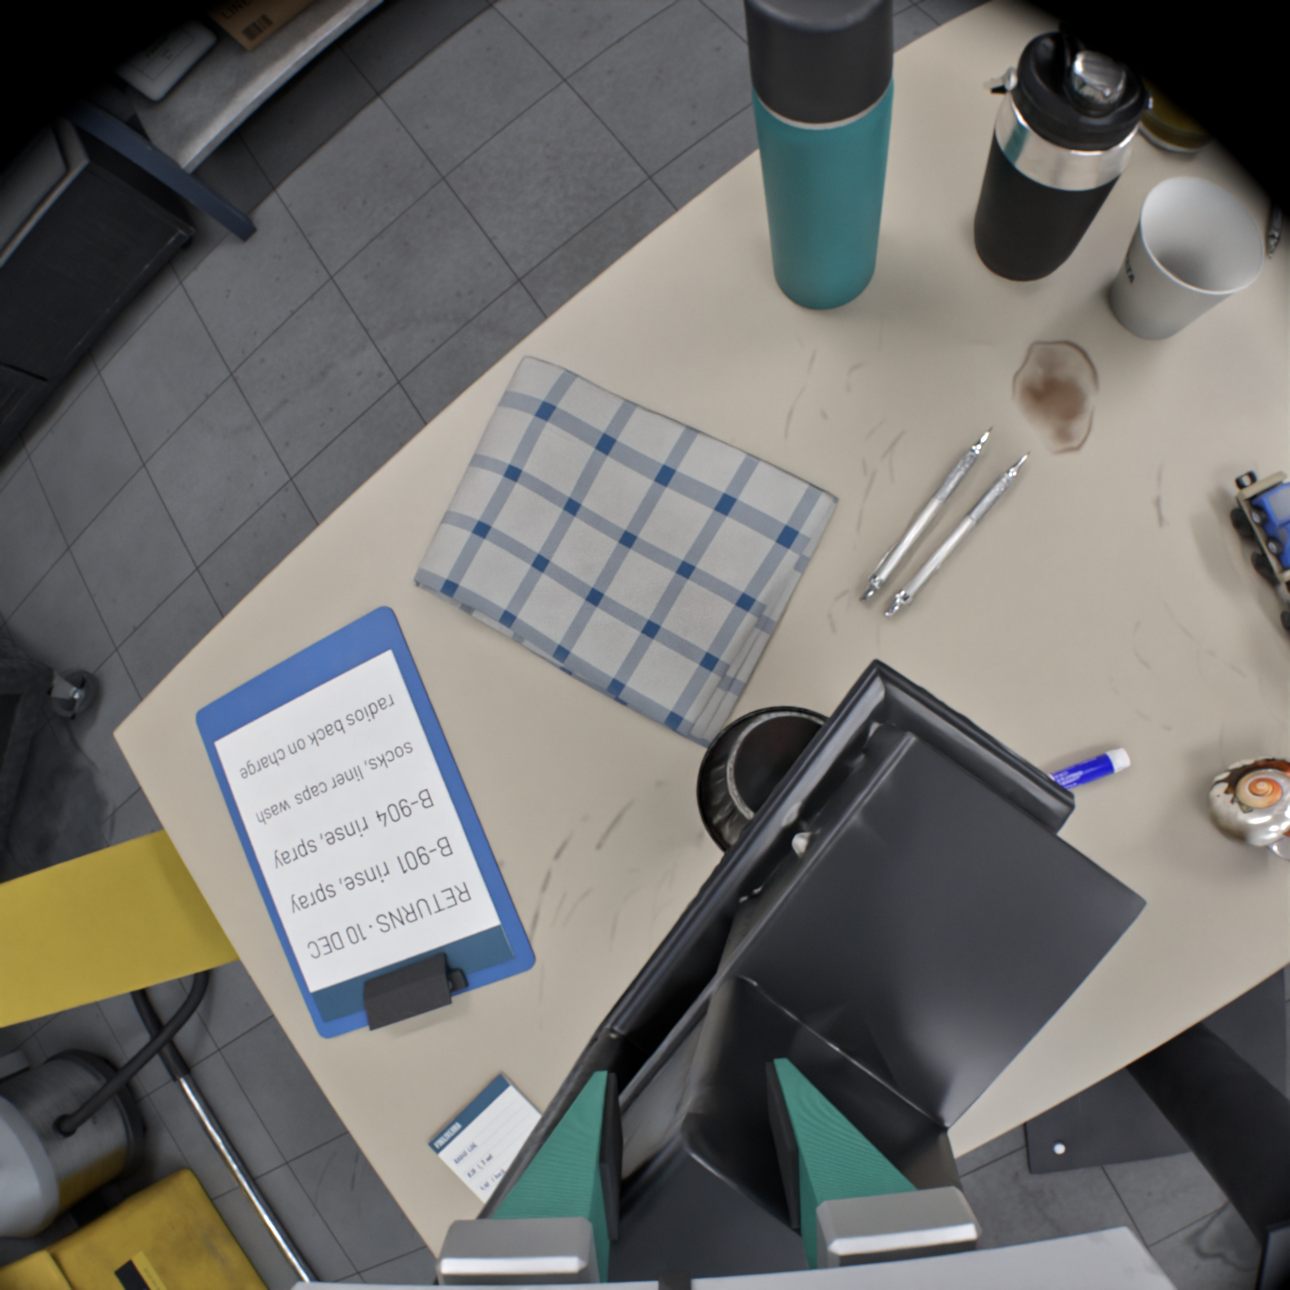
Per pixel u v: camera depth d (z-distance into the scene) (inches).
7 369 56.34
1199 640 17.93
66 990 28.24
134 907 32.23
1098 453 18.26
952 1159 8.30
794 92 11.91
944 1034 8.86
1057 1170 45.91
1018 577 19.00
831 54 10.84
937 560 19.11
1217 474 17.52
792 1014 9.30
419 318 53.94
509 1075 23.58
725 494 20.50
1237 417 17.26
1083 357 18.16
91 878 30.72
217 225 58.23
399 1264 59.87
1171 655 18.14
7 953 26.49
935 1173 7.75
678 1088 7.89
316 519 57.11
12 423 61.48
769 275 20.04
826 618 20.30
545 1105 23.33
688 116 48.00
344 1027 24.91
